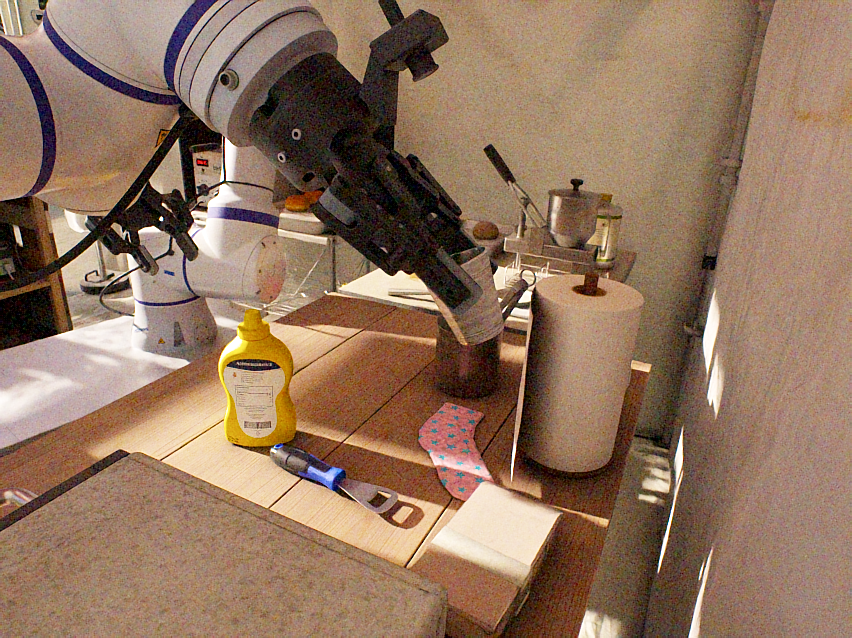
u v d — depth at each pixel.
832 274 0.399
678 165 1.735
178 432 0.789
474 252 0.375
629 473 1.861
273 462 0.739
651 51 1.677
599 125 1.815
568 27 1.758
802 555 0.319
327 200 0.297
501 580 0.529
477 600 0.506
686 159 1.728
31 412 1.047
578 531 0.646
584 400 0.683
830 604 0.277
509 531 0.589
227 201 1.200
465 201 2.092
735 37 1.568
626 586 1.428
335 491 0.692
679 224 1.797
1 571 0.287
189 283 1.235
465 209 2.097
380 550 0.607
